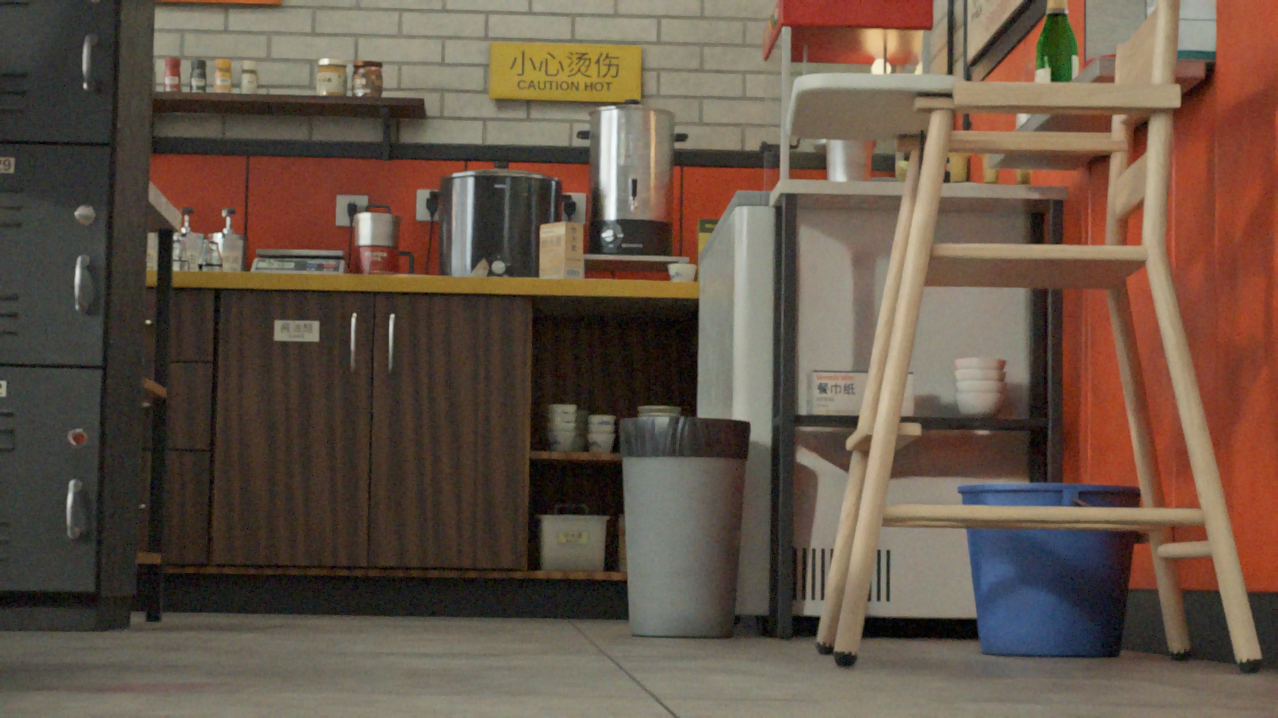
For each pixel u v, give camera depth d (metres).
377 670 2.910
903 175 4.761
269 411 6.349
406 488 6.349
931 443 4.925
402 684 2.563
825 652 3.743
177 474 6.327
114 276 4.447
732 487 4.696
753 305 4.931
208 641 3.940
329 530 6.331
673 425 4.654
